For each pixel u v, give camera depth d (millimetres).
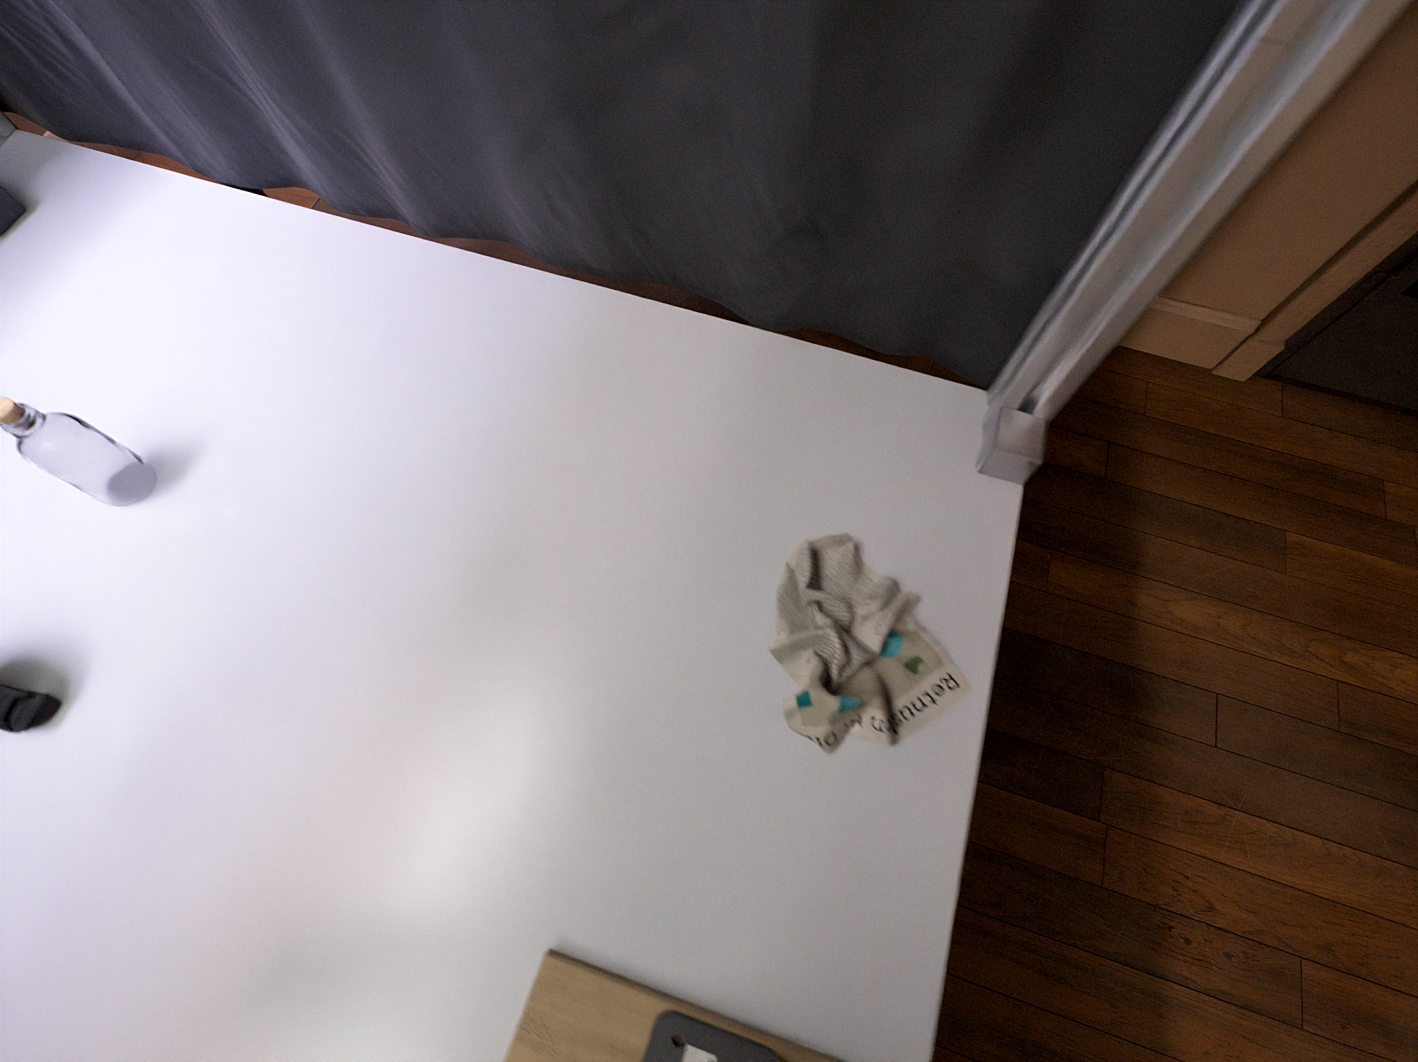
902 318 522
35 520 487
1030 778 1117
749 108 412
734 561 485
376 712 438
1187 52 316
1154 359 1473
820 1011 377
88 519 488
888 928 394
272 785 419
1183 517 1318
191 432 519
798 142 413
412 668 450
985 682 454
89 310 564
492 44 428
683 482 510
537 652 456
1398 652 1219
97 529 485
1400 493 1350
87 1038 366
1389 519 1327
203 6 478
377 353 552
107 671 445
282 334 558
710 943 390
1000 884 1053
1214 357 1436
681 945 389
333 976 380
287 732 432
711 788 424
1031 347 456
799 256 495
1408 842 1090
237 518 491
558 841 410
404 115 500
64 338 552
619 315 573
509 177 525
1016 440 489
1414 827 1099
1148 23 315
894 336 541
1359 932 1037
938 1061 961
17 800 413
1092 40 331
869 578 481
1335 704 1177
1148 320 1408
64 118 622
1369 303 1248
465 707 440
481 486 505
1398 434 1406
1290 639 1223
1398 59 934
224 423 523
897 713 443
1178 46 316
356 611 465
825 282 520
